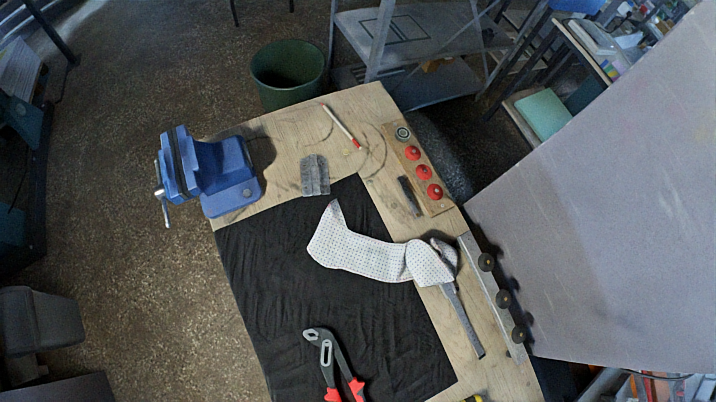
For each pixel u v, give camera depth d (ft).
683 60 0.422
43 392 1.975
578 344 1.260
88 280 3.878
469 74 5.623
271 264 1.693
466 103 5.899
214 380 3.703
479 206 1.851
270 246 1.728
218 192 1.758
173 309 3.976
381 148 2.029
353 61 5.954
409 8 4.206
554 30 3.235
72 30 5.987
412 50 3.797
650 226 0.736
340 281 1.701
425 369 1.570
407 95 5.183
